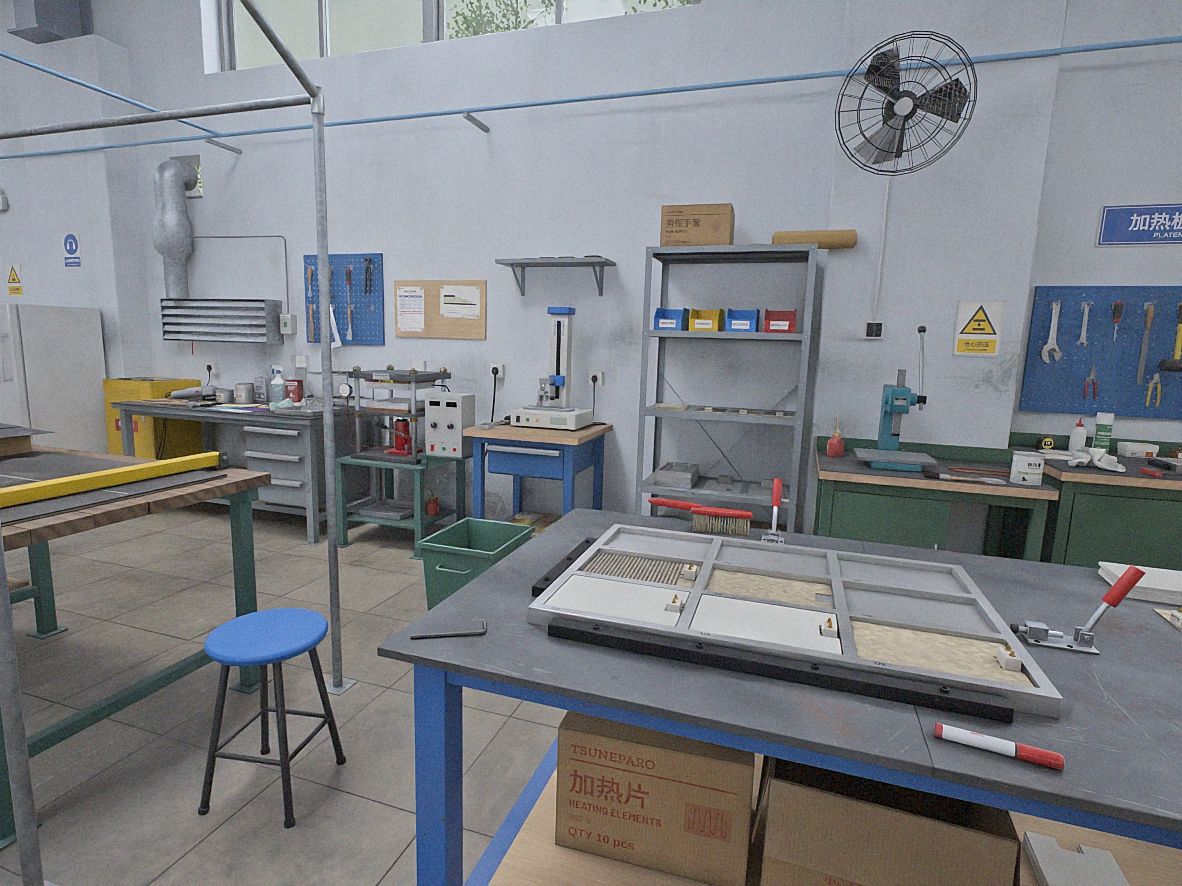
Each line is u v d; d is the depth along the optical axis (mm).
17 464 2199
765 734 813
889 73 2667
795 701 882
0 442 2326
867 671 932
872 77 2670
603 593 1170
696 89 3222
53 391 4554
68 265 4905
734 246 3095
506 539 2924
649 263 3238
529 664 961
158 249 4580
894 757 766
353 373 3747
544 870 1281
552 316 3681
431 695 1030
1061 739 812
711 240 3203
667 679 930
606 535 1522
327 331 2113
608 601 1134
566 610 1089
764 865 1194
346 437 4168
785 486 3534
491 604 1176
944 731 801
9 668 1309
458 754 1083
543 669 948
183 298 4678
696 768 1231
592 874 1275
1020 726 838
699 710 853
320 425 3865
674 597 1125
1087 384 3021
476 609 1152
